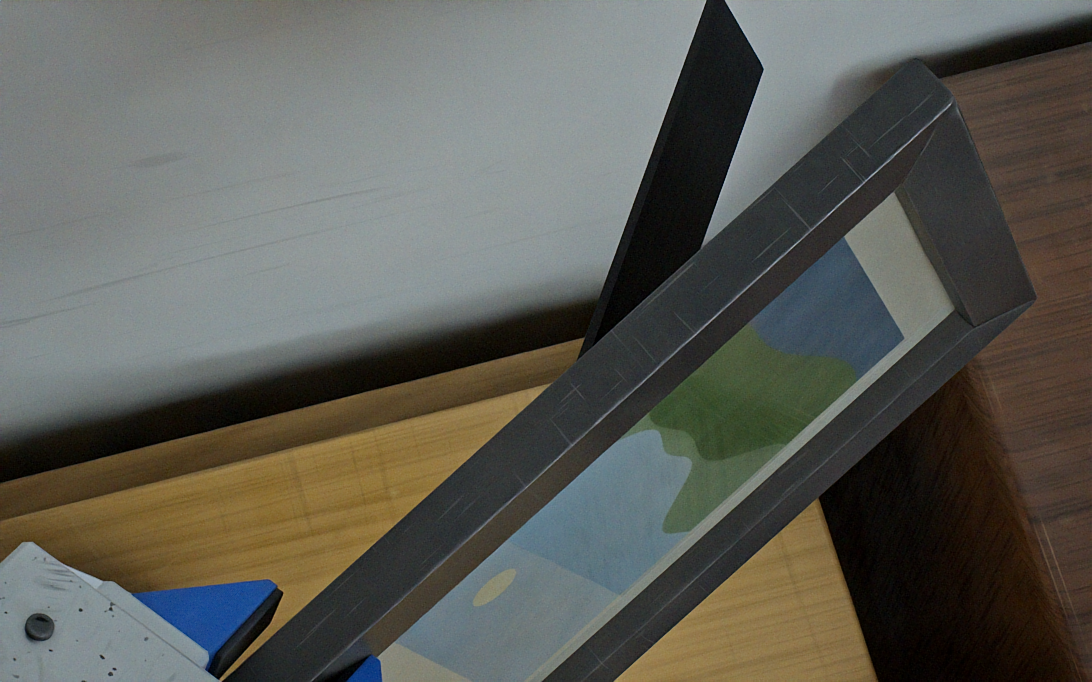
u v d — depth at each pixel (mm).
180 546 1115
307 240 1095
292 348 1186
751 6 1017
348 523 1119
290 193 1054
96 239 1046
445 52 987
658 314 642
